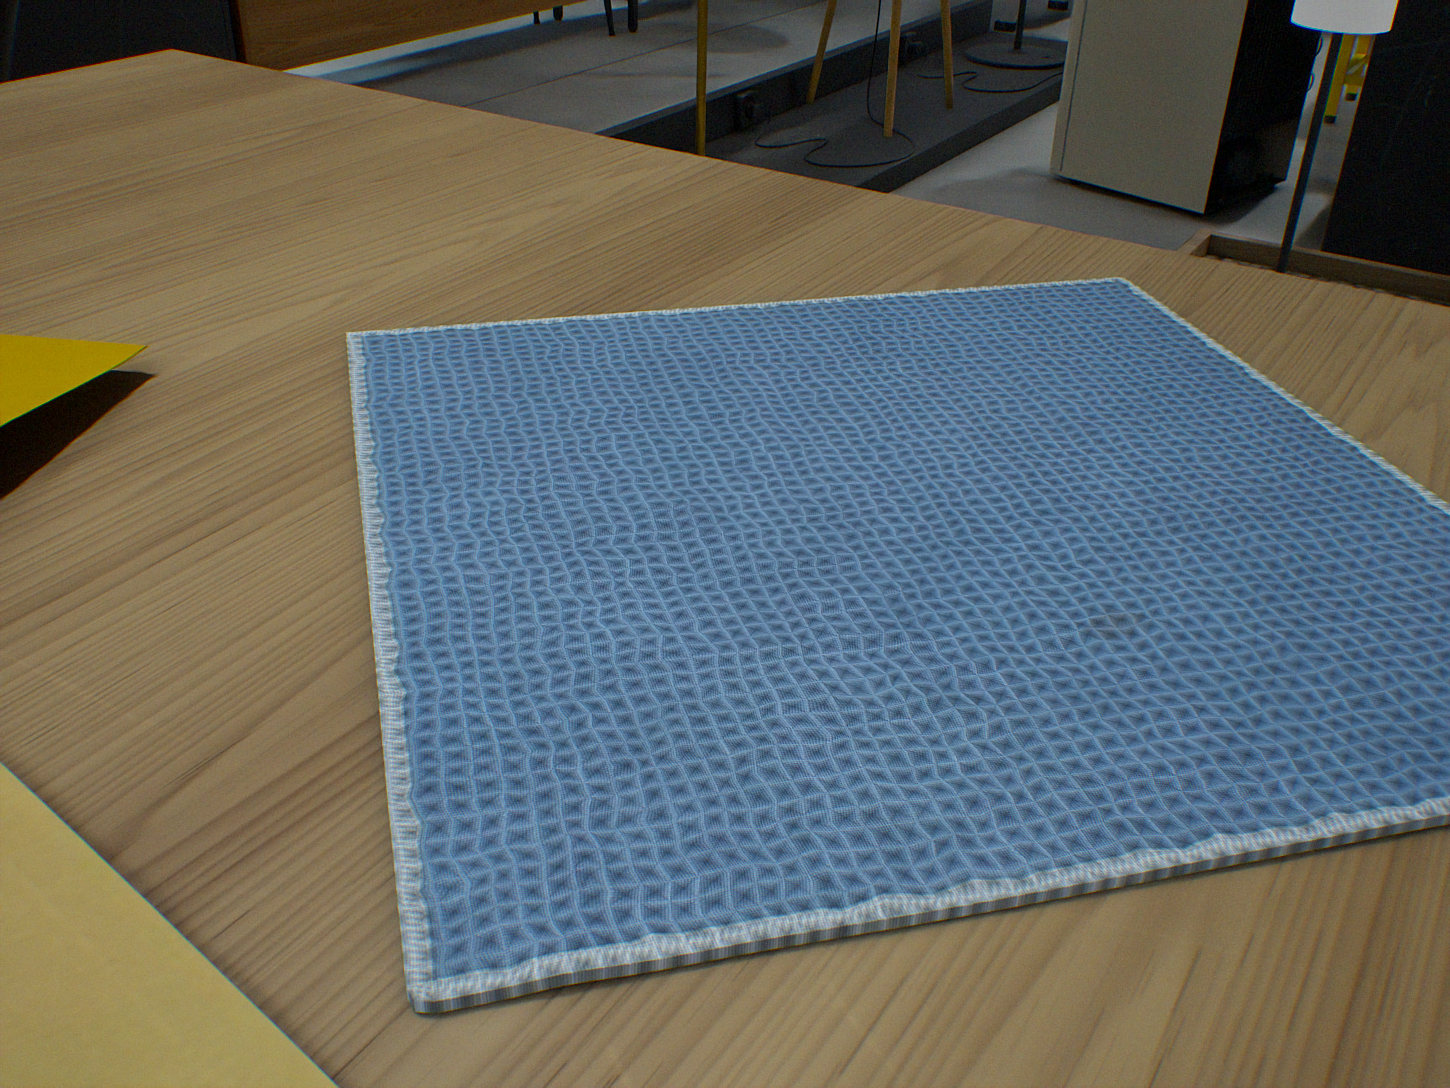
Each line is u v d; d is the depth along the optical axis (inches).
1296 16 75.75
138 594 13.31
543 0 165.90
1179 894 10.27
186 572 13.66
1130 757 11.42
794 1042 9.04
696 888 10.02
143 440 16.03
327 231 22.42
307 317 19.31
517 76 160.59
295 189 24.26
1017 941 9.83
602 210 23.71
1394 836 10.86
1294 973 9.65
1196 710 11.98
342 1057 8.85
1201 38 115.30
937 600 13.36
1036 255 22.31
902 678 12.27
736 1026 9.14
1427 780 11.26
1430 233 104.34
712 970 9.54
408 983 9.22
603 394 17.13
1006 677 12.32
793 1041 9.05
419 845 10.33
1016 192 126.75
